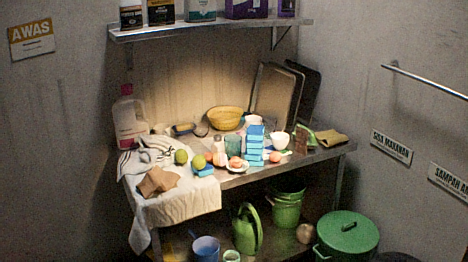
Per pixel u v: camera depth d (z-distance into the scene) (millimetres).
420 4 1215
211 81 1828
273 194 2011
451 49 1154
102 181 1753
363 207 1834
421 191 1459
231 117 1949
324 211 2166
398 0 1304
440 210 1382
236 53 1827
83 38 1404
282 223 2058
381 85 1526
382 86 1523
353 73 1667
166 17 1435
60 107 1482
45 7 1252
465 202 1258
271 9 1804
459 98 1112
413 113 1403
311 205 2281
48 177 1587
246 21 1523
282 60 1997
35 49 1306
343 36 1658
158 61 1636
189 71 1741
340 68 1740
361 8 1500
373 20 1459
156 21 1422
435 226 1423
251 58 1885
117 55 1521
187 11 1461
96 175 1722
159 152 1516
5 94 1313
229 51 1801
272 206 2067
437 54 1217
